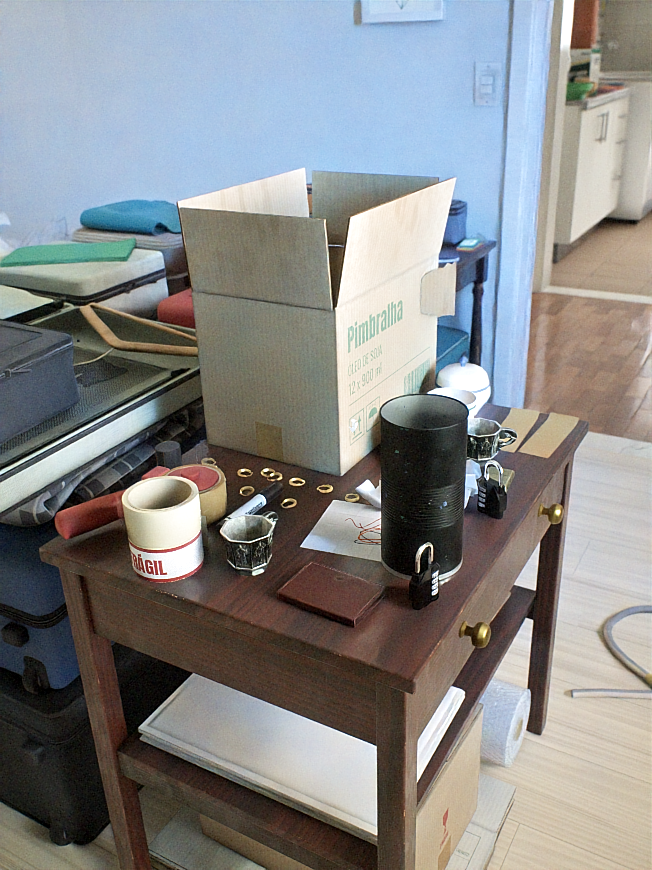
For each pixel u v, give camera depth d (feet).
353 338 3.898
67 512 3.555
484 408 4.738
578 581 6.860
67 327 5.937
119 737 4.061
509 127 8.045
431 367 4.777
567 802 4.916
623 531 7.510
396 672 2.816
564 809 4.873
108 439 4.401
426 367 4.715
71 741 4.429
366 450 4.253
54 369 4.581
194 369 4.938
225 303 4.016
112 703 3.964
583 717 5.513
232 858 4.514
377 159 8.891
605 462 8.700
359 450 4.183
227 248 3.850
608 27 21.386
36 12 10.378
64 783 4.529
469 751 4.351
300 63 8.902
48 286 6.327
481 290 8.582
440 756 3.938
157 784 3.990
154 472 3.794
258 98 9.312
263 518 3.400
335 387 3.873
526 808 4.888
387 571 3.342
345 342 3.838
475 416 4.645
